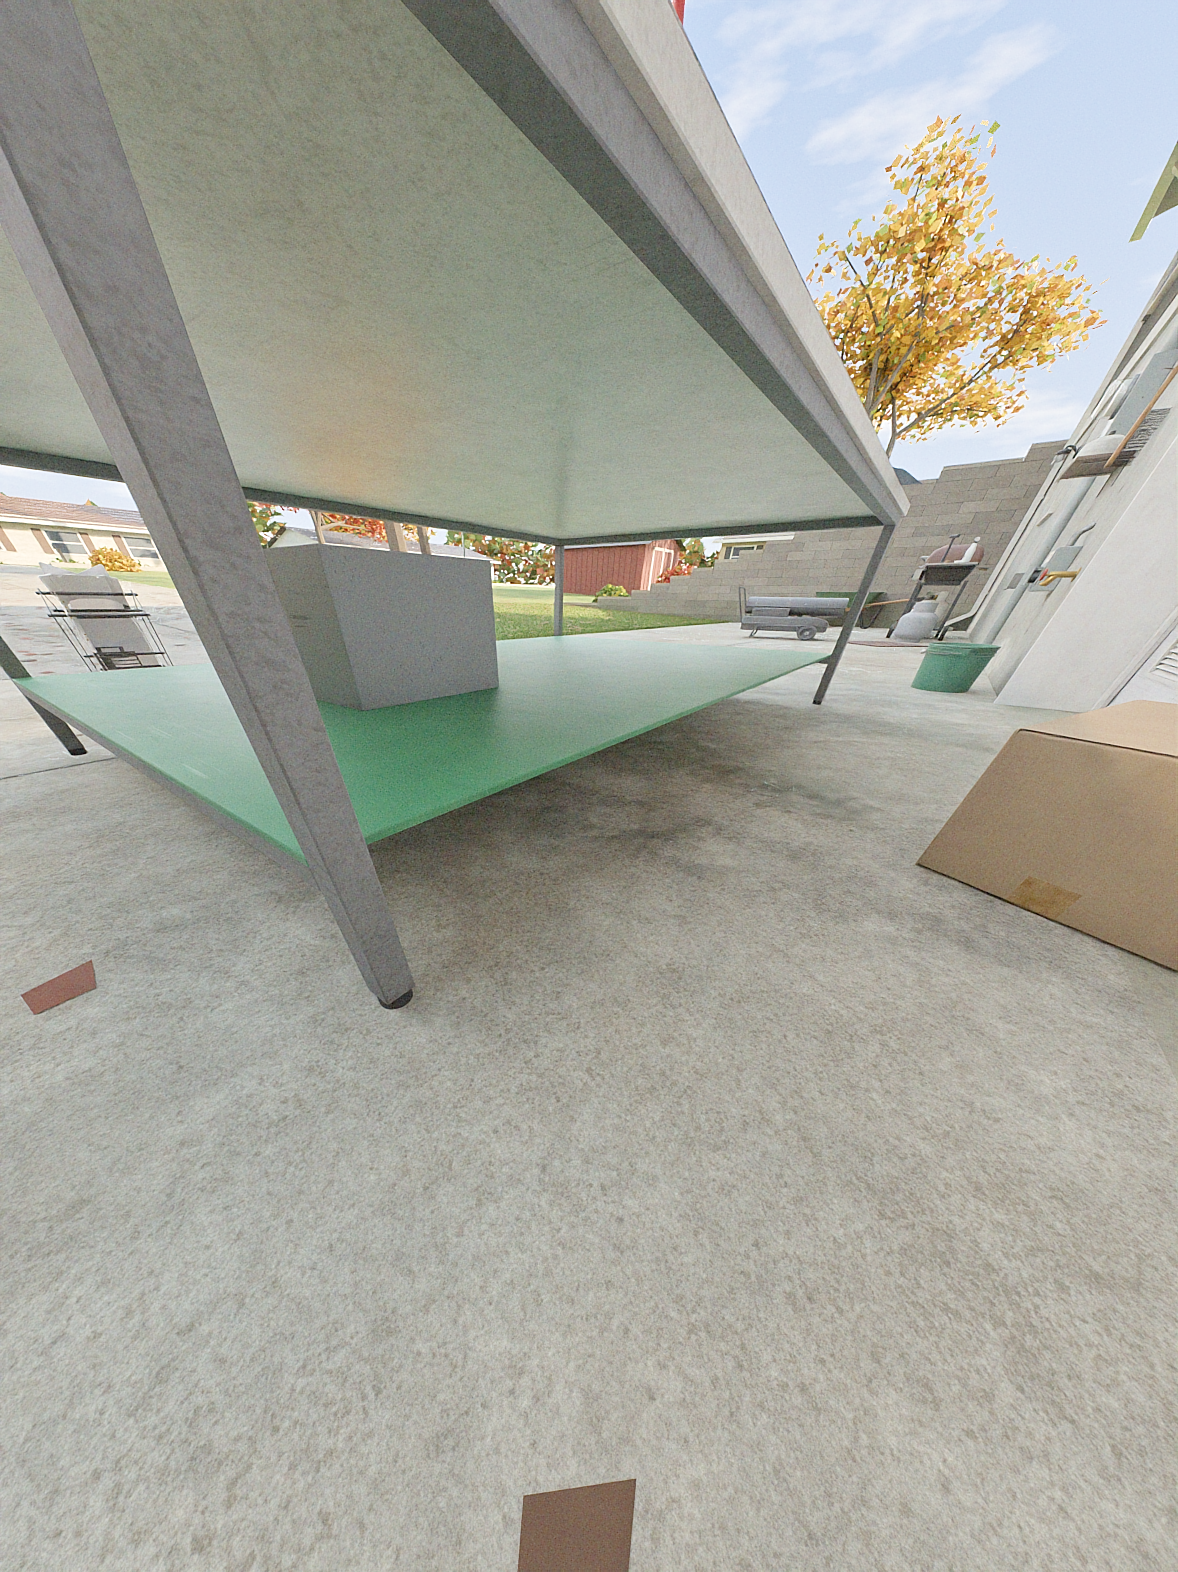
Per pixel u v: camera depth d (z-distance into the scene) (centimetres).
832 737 126.5
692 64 23.6
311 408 61.7
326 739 24.8
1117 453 164.0
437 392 56.4
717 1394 21.4
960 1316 23.9
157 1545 17.9
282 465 89.0
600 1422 20.7
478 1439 20.2
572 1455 19.9
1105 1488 19.3
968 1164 30.4
